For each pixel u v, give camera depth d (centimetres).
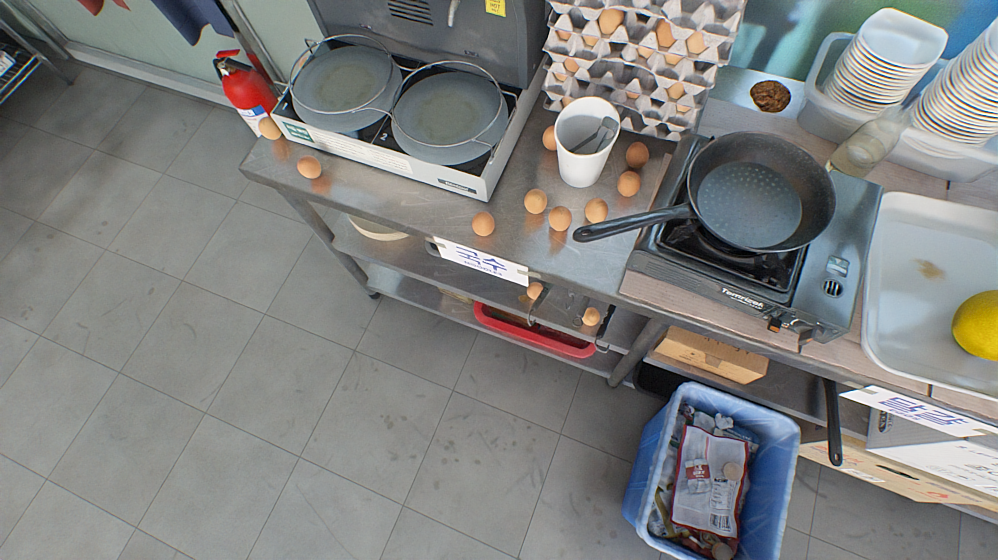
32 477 168.3
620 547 149.0
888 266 88.1
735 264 82.0
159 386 177.8
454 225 98.4
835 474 152.8
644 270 88.9
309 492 160.7
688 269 81.8
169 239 201.5
